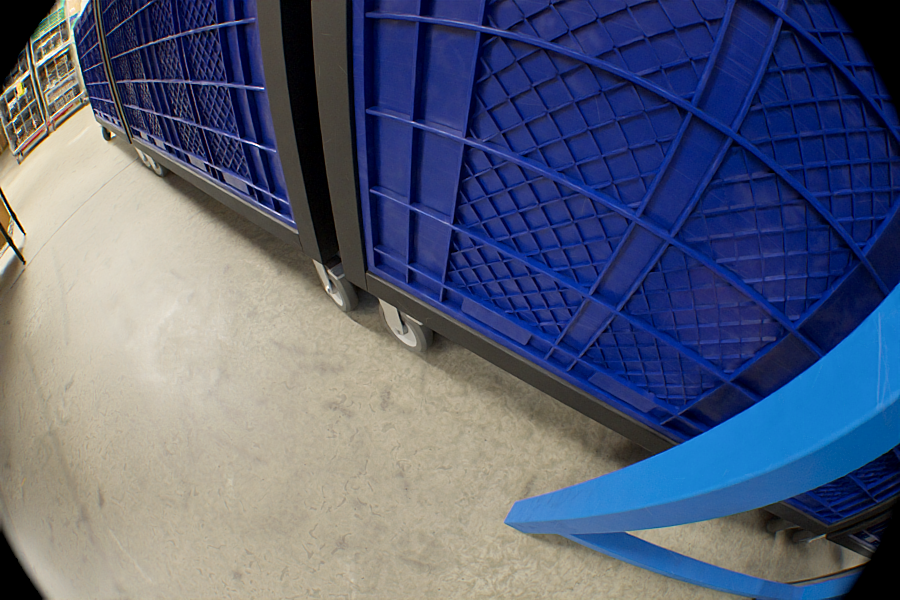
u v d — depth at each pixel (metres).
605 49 0.171
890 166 0.059
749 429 0.123
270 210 0.573
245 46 0.323
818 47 0.061
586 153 0.244
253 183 0.547
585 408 0.459
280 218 0.572
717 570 0.311
